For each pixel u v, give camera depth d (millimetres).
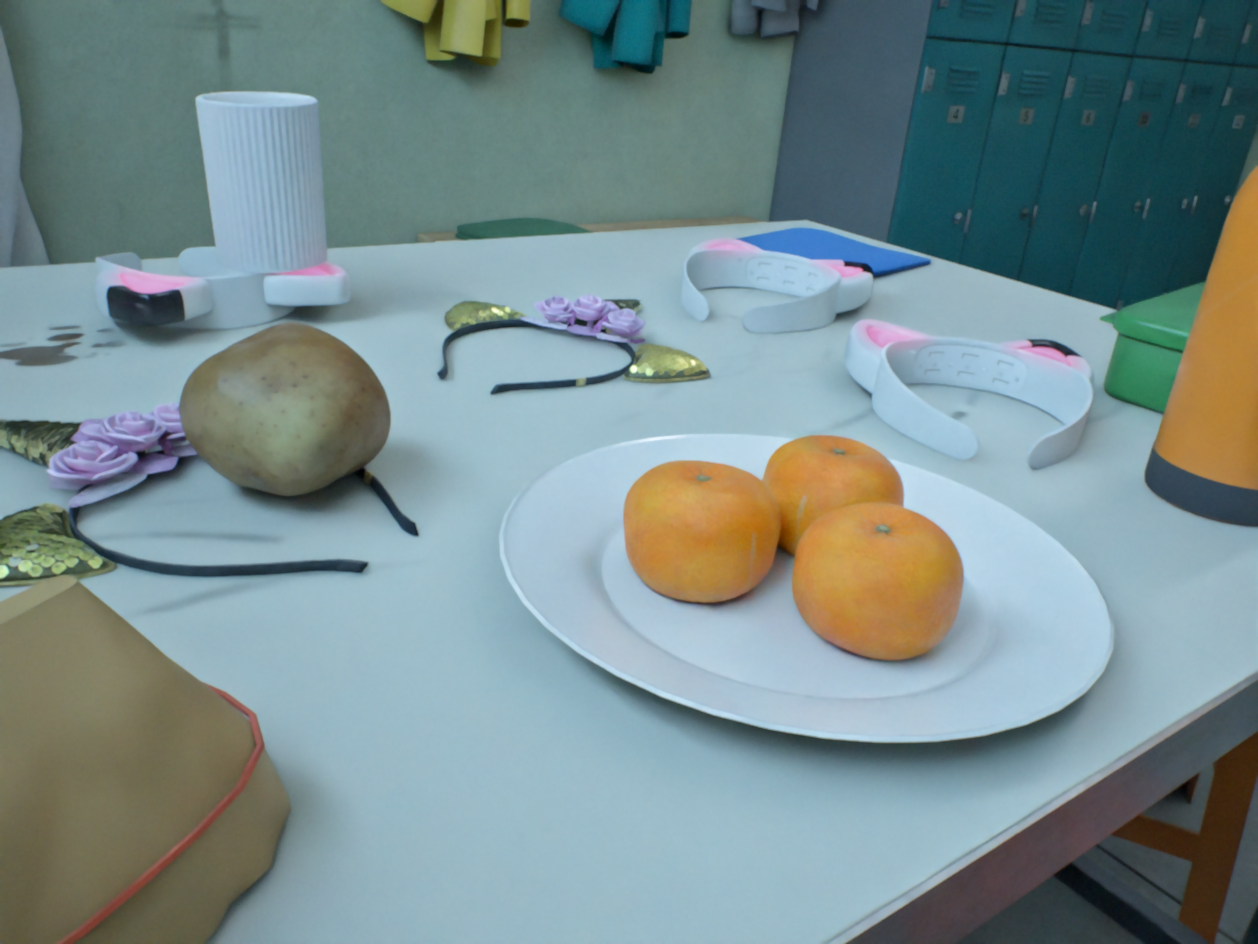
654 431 577
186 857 239
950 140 2630
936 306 897
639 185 2667
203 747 250
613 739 334
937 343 680
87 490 442
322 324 699
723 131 2762
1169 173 3327
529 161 2452
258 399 420
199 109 645
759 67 2753
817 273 858
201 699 259
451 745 324
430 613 391
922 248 2727
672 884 281
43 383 562
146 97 1926
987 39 2568
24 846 209
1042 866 337
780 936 268
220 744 259
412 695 345
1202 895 1181
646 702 353
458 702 344
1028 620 402
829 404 643
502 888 274
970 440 569
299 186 665
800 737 343
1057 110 2848
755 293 882
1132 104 3053
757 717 319
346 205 2230
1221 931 1259
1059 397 651
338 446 434
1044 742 352
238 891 260
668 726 342
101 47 1854
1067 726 362
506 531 412
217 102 632
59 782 220
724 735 341
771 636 388
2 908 205
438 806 300
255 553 419
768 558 400
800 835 302
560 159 2500
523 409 590
